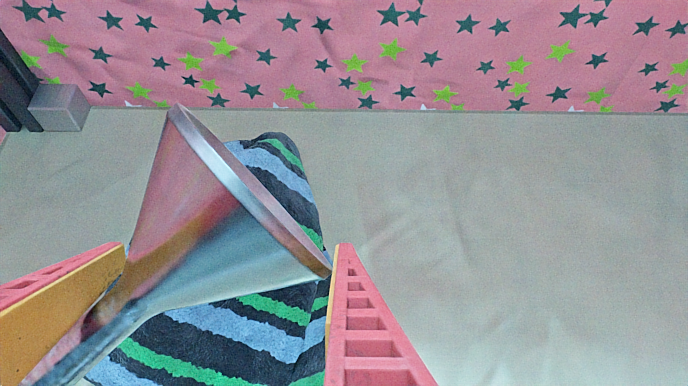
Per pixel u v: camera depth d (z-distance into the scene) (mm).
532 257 449
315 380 365
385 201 480
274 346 382
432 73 500
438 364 397
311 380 367
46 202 479
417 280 436
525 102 533
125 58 488
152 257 126
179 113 122
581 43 466
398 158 508
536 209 476
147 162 505
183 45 474
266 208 112
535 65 489
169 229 121
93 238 458
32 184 490
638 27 450
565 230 464
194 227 118
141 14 445
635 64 487
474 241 457
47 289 116
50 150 513
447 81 509
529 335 410
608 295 429
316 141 520
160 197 122
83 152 511
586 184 492
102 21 452
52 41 472
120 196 483
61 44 475
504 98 528
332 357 81
